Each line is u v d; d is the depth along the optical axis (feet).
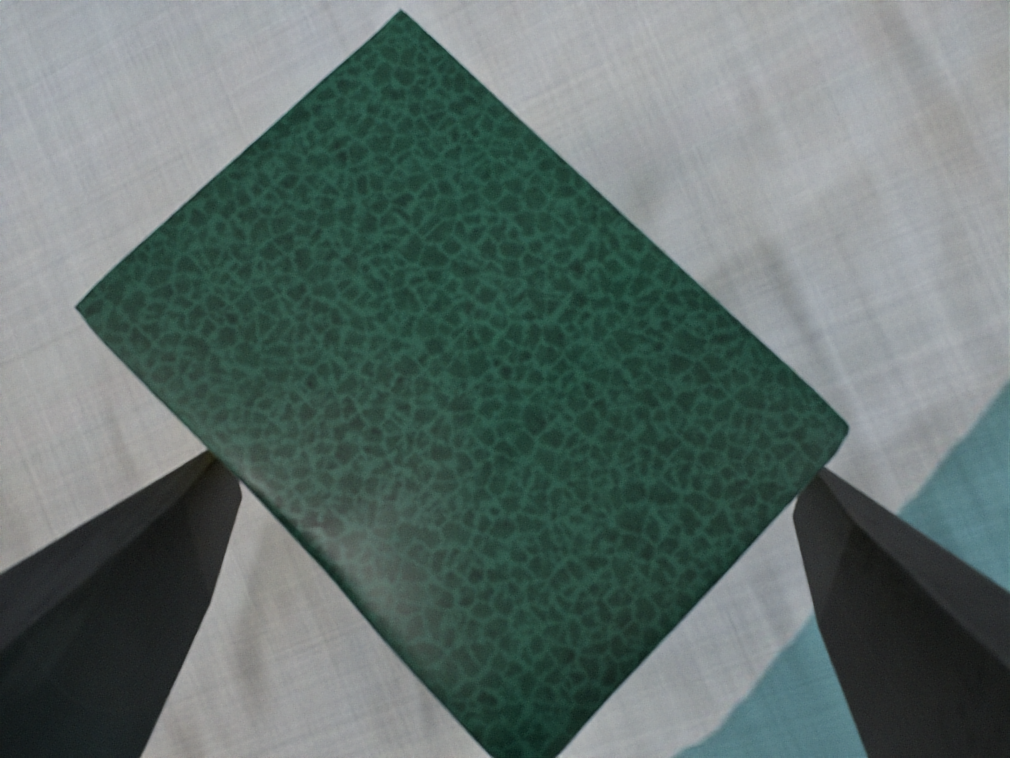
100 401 0.609
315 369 0.295
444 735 0.565
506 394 0.293
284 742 0.589
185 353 0.297
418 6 0.550
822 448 0.289
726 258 0.517
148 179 0.594
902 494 0.502
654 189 0.524
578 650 0.278
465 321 0.298
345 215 0.304
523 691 0.275
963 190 0.489
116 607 0.261
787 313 0.511
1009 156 0.484
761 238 0.513
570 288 0.299
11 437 0.624
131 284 0.302
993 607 0.241
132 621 0.271
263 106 0.575
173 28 0.586
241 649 0.593
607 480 0.288
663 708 0.535
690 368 0.294
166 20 0.587
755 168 0.512
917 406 0.498
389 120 0.311
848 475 0.507
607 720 0.543
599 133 0.530
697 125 0.518
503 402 0.292
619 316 0.298
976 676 0.228
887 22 0.494
